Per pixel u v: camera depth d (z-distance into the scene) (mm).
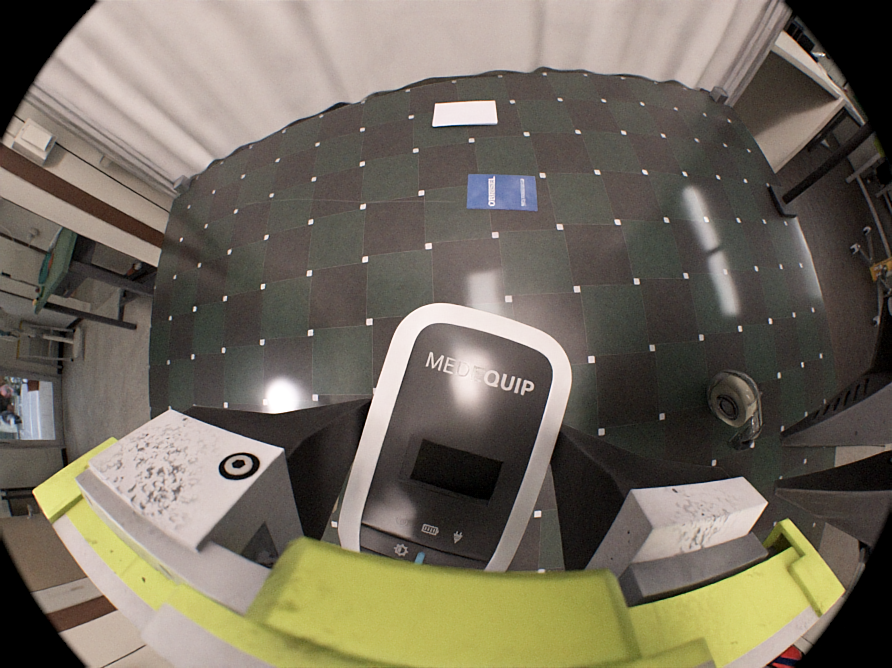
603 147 332
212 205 421
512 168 344
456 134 364
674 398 275
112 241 490
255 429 60
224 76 273
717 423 260
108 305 1620
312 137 406
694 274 290
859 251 686
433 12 264
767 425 242
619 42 279
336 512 310
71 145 240
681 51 259
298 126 418
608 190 322
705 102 320
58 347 1748
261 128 406
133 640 195
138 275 1298
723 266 284
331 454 76
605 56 315
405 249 346
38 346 1414
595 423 287
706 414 265
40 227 563
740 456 245
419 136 372
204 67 238
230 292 379
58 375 1710
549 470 286
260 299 367
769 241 273
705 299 284
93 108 170
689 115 321
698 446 261
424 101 385
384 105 395
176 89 254
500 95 368
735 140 302
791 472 217
